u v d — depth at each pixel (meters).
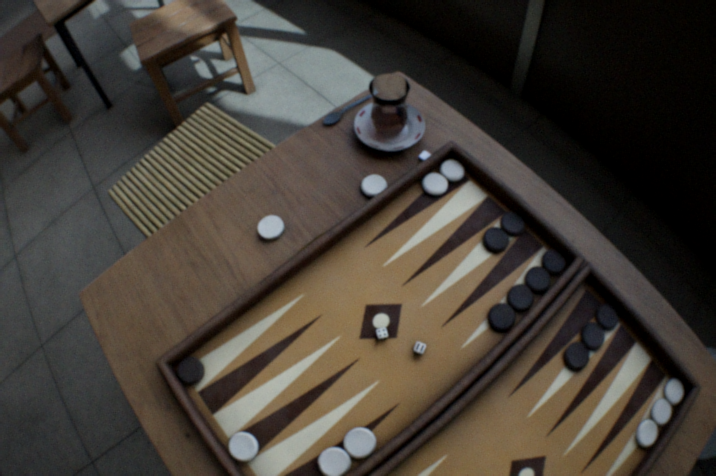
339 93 1.402
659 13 0.707
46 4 1.155
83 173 1.362
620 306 0.453
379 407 0.446
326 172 0.605
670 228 1.065
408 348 0.474
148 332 0.515
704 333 0.899
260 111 1.396
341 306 0.505
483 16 1.230
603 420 0.405
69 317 1.101
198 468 0.431
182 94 1.309
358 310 0.501
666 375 0.414
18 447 0.910
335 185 0.593
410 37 1.528
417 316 0.491
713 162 0.807
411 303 0.499
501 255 0.516
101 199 1.293
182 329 0.514
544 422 0.416
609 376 0.428
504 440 0.413
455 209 0.552
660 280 0.995
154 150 0.926
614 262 0.502
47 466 0.887
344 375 0.466
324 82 1.435
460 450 0.415
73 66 1.732
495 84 1.378
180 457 0.438
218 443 0.425
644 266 1.021
